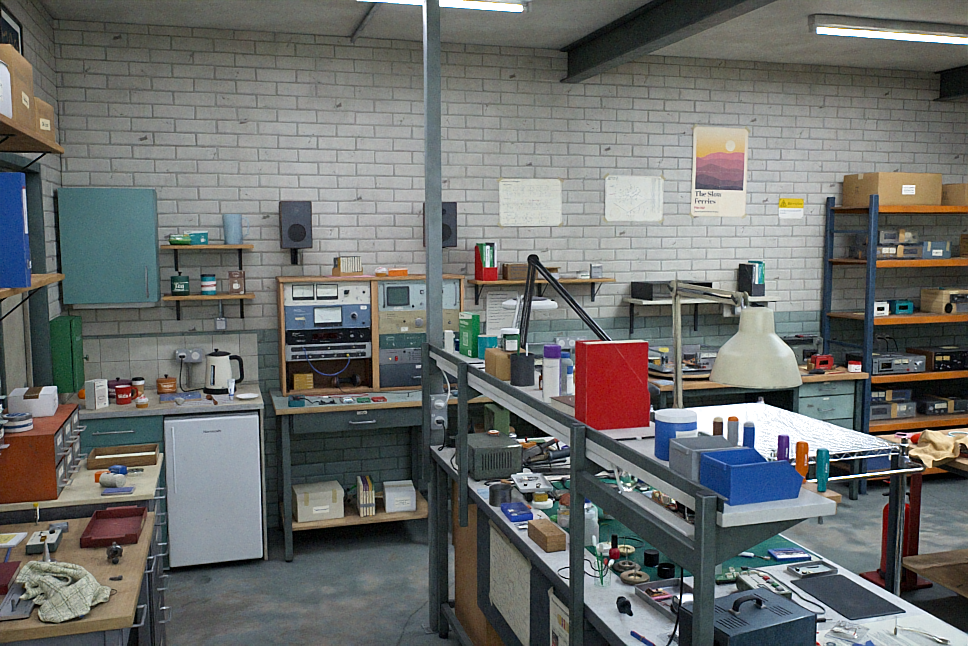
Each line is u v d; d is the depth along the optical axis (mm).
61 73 4724
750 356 1663
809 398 5632
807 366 5799
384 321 5056
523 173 5525
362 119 5204
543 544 2547
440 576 3811
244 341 5126
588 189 5663
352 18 4685
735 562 2444
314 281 4898
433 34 3636
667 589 2267
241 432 4592
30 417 2868
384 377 5085
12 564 2359
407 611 4120
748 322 1698
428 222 3710
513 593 2904
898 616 2107
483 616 3408
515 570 2876
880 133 6263
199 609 4149
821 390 5623
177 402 4533
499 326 5576
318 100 5119
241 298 4911
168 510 4526
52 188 4491
